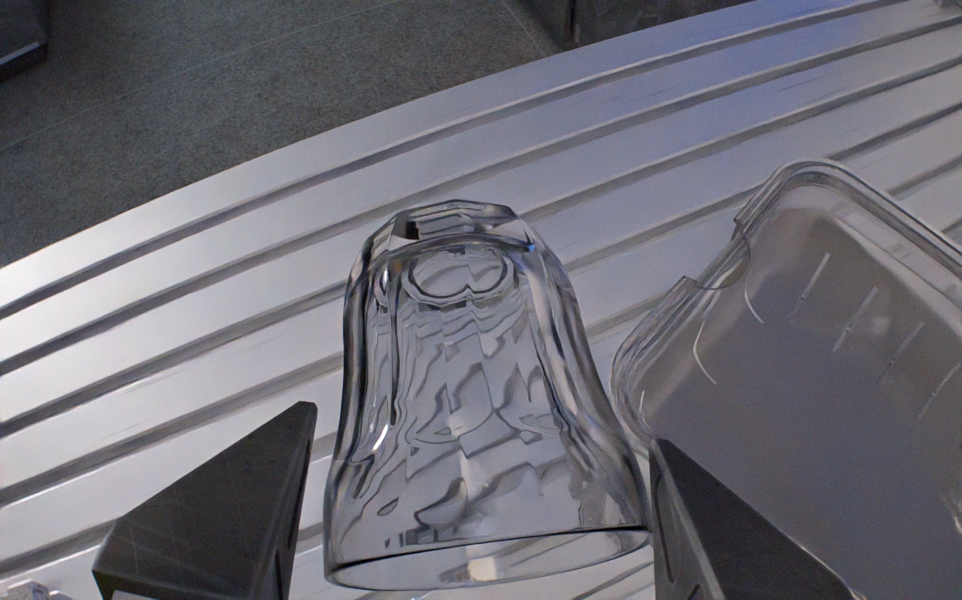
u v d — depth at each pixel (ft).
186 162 5.145
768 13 1.698
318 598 1.037
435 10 5.924
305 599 1.036
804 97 1.544
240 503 0.399
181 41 5.877
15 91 5.718
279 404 1.199
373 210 1.407
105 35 6.017
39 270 1.347
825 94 1.550
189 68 5.682
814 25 1.680
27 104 5.609
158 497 0.388
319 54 5.683
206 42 5.845
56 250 1.371
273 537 0.380
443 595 1.040
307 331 1.268
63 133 5.384
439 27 5.806
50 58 5.916
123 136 5.319
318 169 1.451
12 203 5.031
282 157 1.471
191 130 5.310
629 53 1.610
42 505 1.100
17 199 5.048
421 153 1.465
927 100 1.552
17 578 1.030
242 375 1.226
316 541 1.121
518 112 1.561
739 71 1.583
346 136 1.494
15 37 5.454
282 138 5.224
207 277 1.342
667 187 1.412
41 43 5.641
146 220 1.401
